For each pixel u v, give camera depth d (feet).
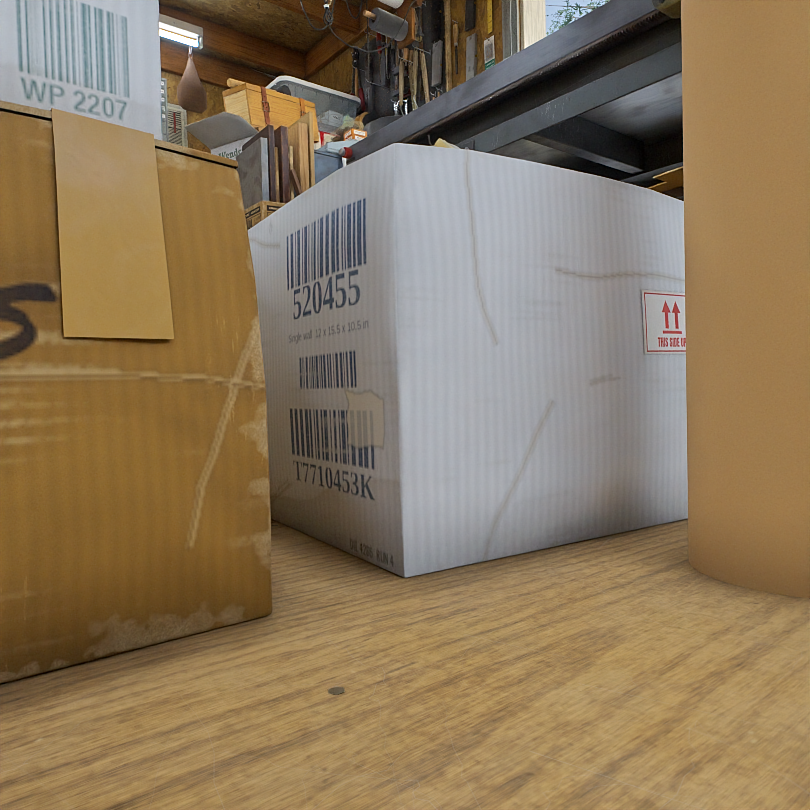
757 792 0.602
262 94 8.538
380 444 1.355
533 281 1.461
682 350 1.745
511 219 1.425
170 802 0.611
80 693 0.841
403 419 1.291
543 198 1.477
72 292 0.904
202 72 13.295
